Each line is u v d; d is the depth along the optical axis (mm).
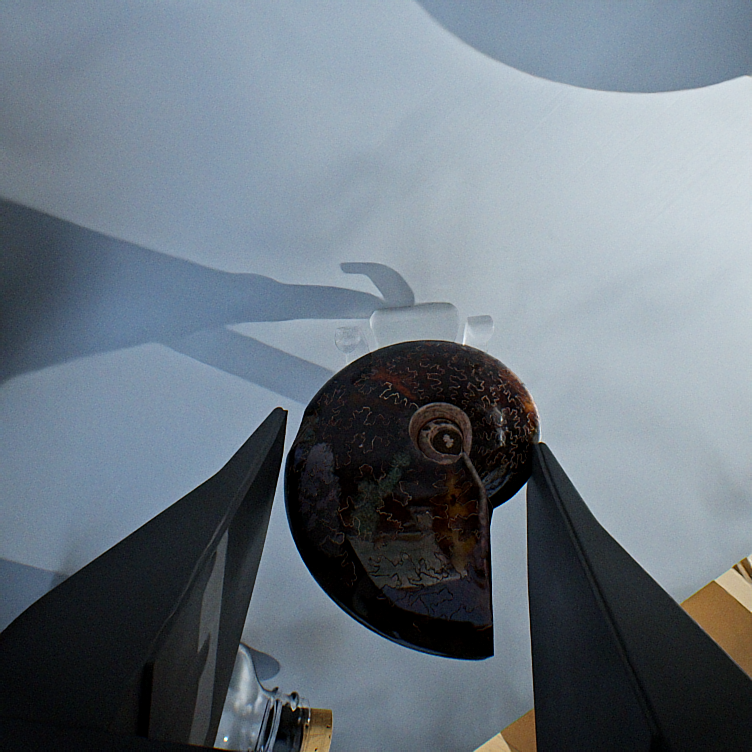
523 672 238
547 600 128
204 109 180
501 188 186
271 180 186
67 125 182
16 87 179
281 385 205
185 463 213
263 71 177
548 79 177
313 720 218
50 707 78
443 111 180
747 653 493
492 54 175
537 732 125
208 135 182
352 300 196
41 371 204
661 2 171
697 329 198
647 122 180
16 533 222
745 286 194
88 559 225
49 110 180
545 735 121
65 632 88
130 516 219
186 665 99
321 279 194
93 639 87
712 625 524
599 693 101
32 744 73
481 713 244
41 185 187
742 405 205
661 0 171
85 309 198
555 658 121
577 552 116
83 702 79
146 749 74
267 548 223
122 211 189
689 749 82
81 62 177
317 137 182
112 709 78
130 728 83
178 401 207
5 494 217
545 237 190
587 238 190
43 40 175
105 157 184
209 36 174
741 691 91
